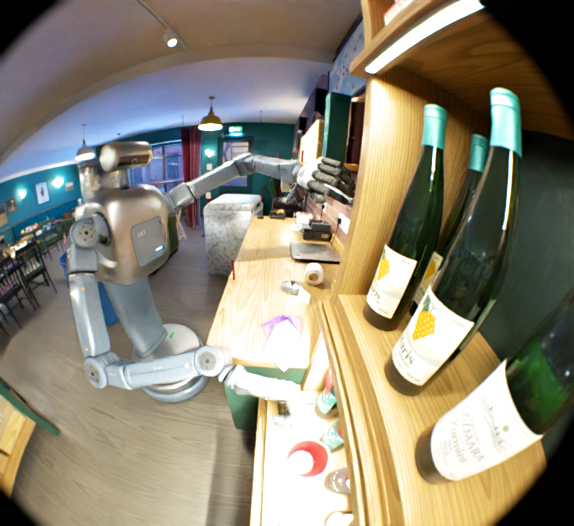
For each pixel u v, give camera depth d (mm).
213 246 2376
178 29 600
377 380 200
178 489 589
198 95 2091
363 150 246
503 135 53
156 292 2179
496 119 52
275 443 416
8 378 623
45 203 3182
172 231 2907
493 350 196
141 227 690
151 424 922
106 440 714
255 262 1038
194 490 605
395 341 254
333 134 708
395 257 229
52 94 662
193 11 440
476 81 77
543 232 98
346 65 779
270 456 382
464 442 61
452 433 79
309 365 514
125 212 602
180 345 1241
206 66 1100
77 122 1717
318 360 471
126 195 607
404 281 227
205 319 1870
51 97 697
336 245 1248
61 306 1691
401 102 183
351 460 145
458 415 86
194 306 2025
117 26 332
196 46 881
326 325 342
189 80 1551
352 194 476
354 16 430
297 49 934
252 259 1066
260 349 558
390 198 265
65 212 3988
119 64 805
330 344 303
